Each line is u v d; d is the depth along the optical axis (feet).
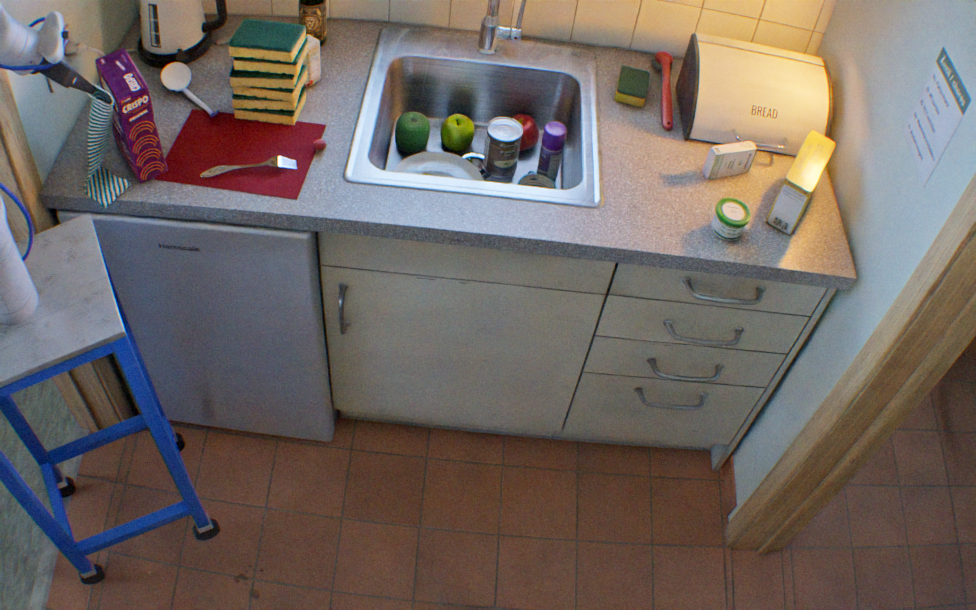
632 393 6.645
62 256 4.644
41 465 6.184
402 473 7.334
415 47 6.120
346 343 6.304
